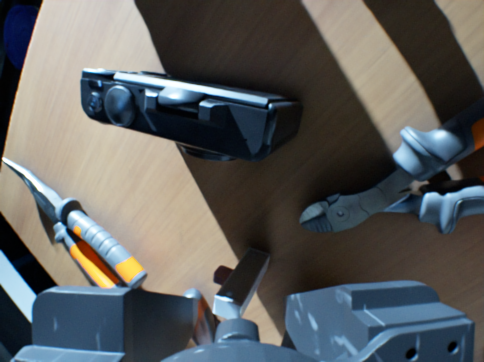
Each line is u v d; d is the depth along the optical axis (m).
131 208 0.240
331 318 0.084
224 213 0.203
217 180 0.197
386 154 0.150
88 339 0.068
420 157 0.125
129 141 0.218
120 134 0.219
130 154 0.221
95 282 0.254
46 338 0.068
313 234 0.181
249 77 0.167
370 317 0.066
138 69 0.195
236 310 0.149
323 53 0.147
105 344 0.068
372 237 0.167
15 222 0.340
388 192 0.143
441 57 0.126
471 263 0.148
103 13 0.192
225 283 0.163
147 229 0.240
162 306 0.095
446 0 0.118
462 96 0.128
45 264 0.340
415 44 0.129
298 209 0.180
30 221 0.322
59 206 0.248
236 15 0.158
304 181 0.173
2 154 1.912
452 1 0.117
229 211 0.201
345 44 0.142
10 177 0.311
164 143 0.205
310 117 0.160
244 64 0.165
